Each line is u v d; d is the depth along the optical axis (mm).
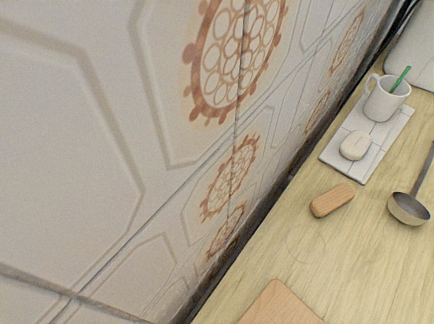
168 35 107
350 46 472
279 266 491
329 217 547
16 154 82
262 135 300
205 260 396
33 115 80
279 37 198
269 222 537
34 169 89
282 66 235
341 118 698
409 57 730
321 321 433
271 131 325
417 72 744
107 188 125
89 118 97
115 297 198
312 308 456
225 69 158
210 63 142
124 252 172
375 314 453
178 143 157
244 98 203
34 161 88
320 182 591
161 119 132
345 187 547
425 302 466
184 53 121
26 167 87
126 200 144
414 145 656
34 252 109
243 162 293
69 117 90
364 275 487
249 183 375
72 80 84
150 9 94
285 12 184
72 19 75
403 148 650
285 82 269
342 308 457
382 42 1173
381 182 596
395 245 519
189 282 383
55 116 86
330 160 607
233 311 450
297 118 413
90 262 146
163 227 203
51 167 94
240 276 480
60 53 77
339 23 324
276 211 550
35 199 96
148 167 145
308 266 493
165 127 138
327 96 556
